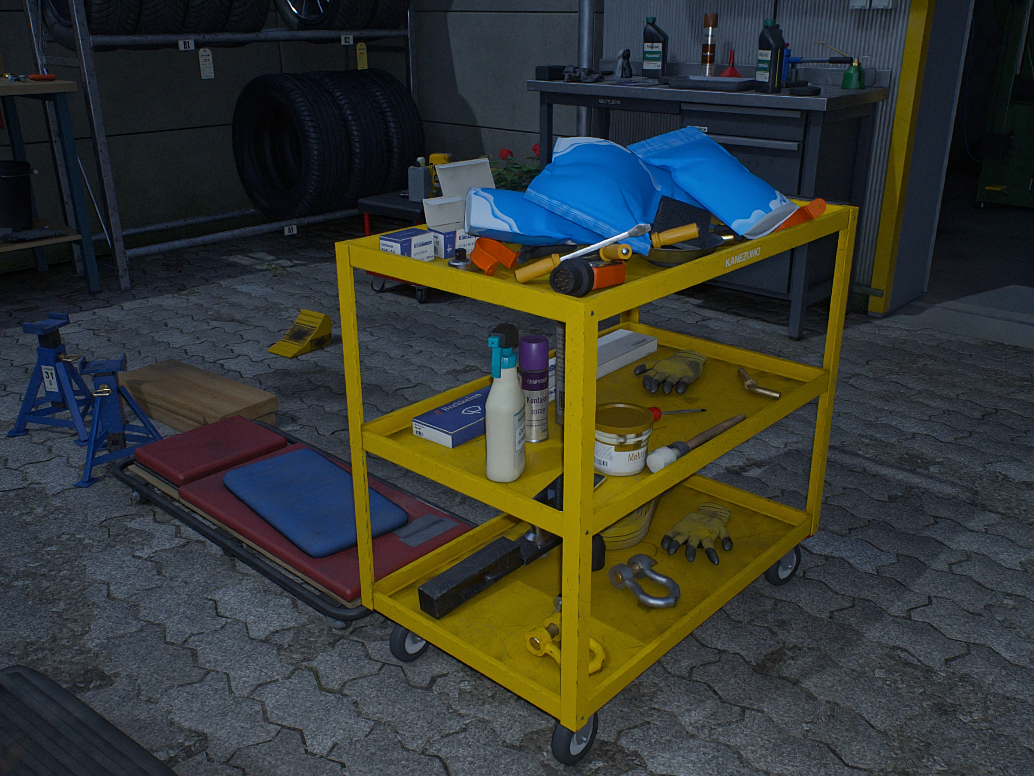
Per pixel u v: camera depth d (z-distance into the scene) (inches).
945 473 99.98
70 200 168.54
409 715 66.30
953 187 250.09
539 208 57.42
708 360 79.95
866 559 84.59
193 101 192.06
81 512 92.90
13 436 109.29
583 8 165.63
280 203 189.15
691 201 64.73
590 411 50.44
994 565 83.77
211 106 195.13
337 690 68.82
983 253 185.60
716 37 150.23
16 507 93.93
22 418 109.15
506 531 78.86
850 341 138.53
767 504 81.10
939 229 205.07
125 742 63.82
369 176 190.55
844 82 136.70
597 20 169.64
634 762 62.29
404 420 67.43
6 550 86.58
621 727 65.19
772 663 71.45
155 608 78.15
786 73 139.86
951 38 141.42
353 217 219.22
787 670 70.69
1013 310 151.78
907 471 100.33
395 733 64.76
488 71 189.57
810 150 129.47
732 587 69.68
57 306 155.30
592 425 50.90
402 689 68.77
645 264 59.58
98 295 161.17
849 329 143.45
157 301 157.96
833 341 73.56
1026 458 103.13
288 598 79.27
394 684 69.27
